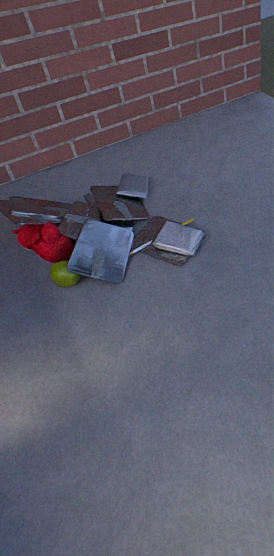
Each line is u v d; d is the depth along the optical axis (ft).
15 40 3.771
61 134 4.479
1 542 2.173
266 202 4.078
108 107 4.629
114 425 2.583
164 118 5.131
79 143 4.653
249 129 5.082
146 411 2.639
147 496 2.301
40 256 3.405
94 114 4.577
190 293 3.303
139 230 3.846
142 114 4.924
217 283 3.367
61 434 2.555
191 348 2.951
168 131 5.106
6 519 2.246
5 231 3.893
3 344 3.023
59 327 3.113
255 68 5.553
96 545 2.150
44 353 2.960
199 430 2.545
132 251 3.576
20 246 3.744
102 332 3.069
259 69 5.602
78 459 2.449
